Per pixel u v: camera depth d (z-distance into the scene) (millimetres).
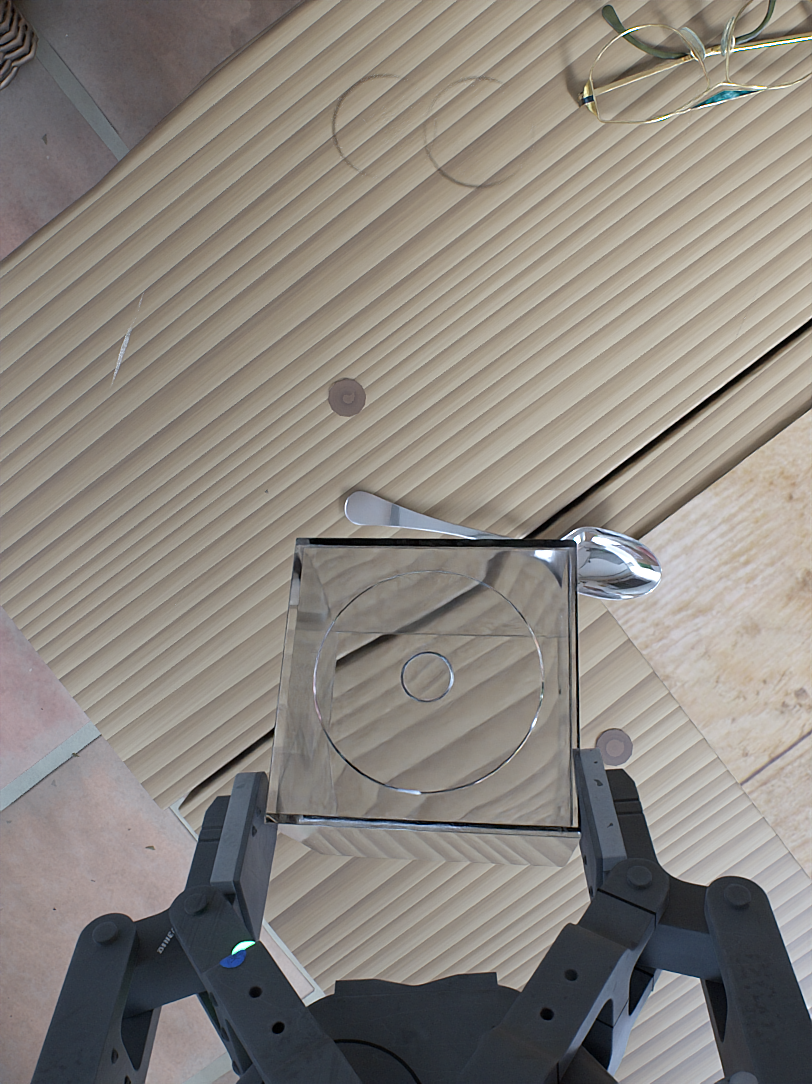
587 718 540
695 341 528
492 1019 166
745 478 528
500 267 527
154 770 546
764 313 527
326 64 522
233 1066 186
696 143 522
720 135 521
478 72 521
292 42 522
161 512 537
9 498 538
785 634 533
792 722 536
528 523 535
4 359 534
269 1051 159
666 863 544
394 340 530
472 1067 150
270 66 523
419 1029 166
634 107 521
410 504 535
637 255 526
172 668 542
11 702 1093
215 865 206
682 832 543
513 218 525
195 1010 1111
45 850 1103
